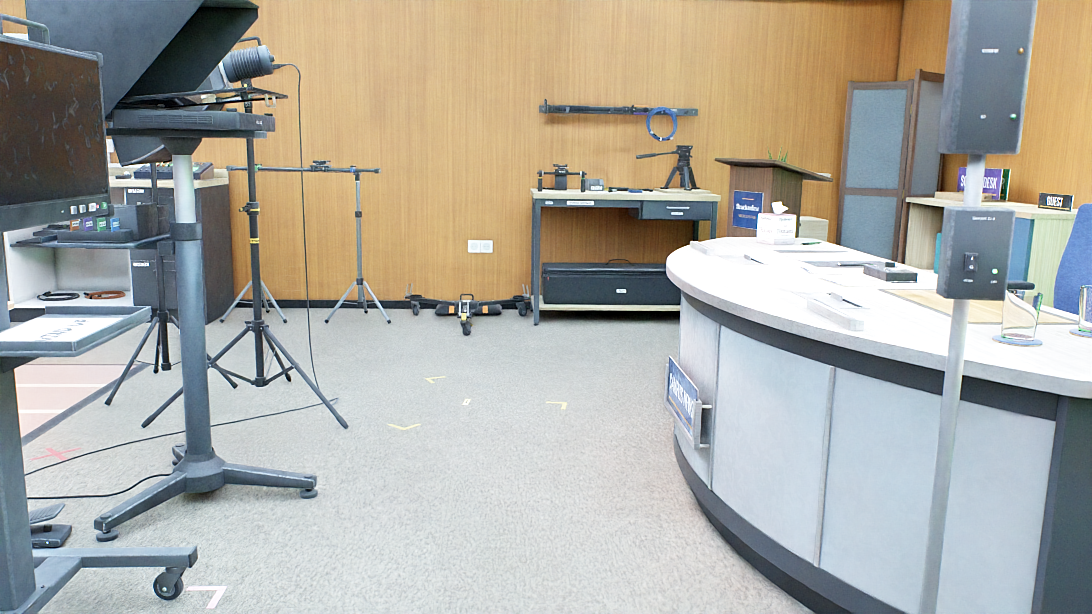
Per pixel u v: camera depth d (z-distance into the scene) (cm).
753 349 225.6
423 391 403.7
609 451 328.5
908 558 185.5
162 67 277.0
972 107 128.1
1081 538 160.7
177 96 237.1
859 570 196.3
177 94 237.0
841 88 595.9
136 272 531.9
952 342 137.2
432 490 288.4
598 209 601.3
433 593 222.3
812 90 595.0
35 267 557.7
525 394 401.8
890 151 566.9
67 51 180.7
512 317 581.5
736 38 585.4
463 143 587.5
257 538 251.3
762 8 582.8
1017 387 164.0
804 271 281.1
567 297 567.6
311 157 583.2
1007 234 127.9
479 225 598.5
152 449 321.8
